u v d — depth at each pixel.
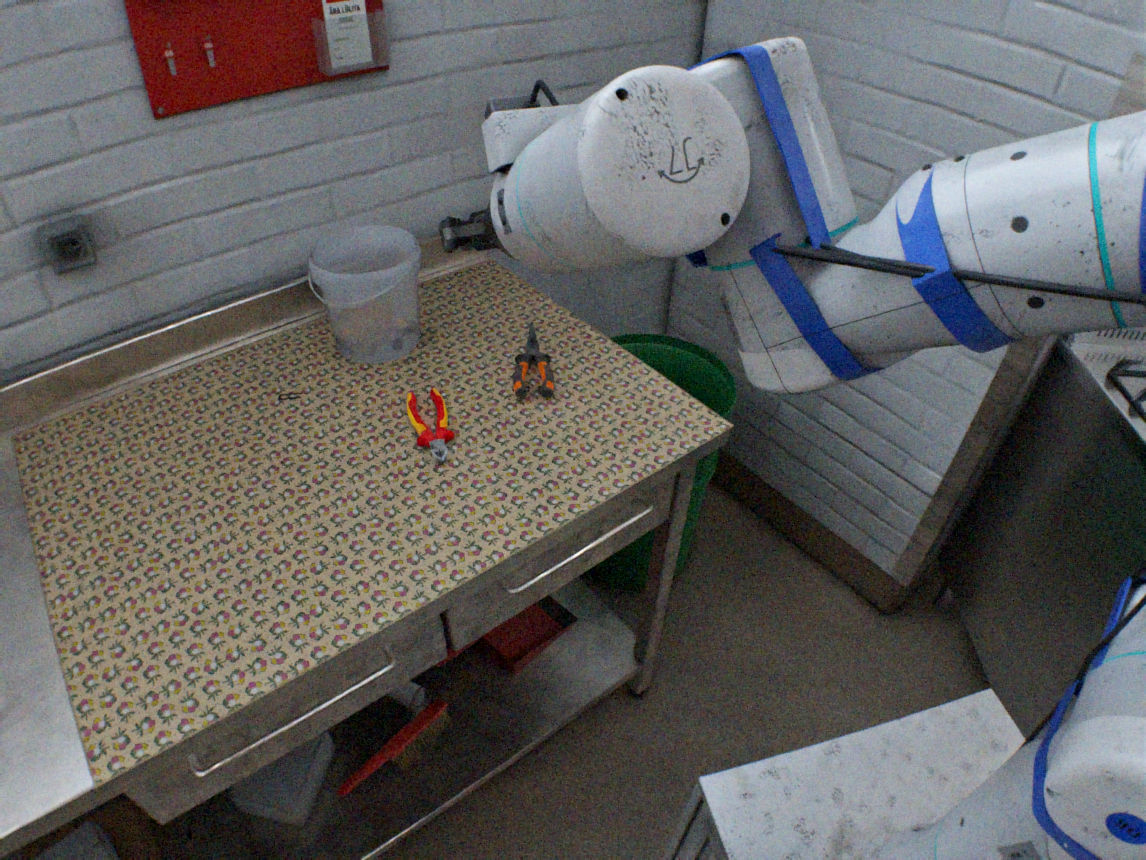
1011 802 0.485
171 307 1.213
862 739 0.795
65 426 1.115
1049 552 1.417
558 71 1.452
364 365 1.254
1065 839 0.417
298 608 0.867
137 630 0.830
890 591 1.874
